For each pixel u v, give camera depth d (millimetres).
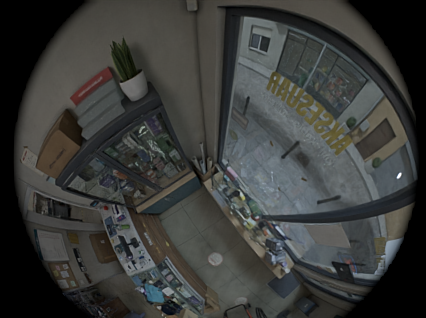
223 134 1262
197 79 815
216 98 834
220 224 1954
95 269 658
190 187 1750
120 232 998
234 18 312
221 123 1093
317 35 138
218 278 1453
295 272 1367
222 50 511
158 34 372
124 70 352
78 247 643
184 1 243
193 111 1085
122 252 875
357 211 261
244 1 169
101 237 1336
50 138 165
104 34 171
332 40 109
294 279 1278
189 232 1868
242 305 1089
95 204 933
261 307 1004
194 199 2155
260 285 1328
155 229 1512
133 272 769
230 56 527
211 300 1027
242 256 1667
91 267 612
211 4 249
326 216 482
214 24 354
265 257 1290
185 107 984
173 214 2005
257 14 220
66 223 659
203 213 2040
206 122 1258
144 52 419
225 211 1642
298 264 1119
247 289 1304
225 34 413
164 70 599
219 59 558
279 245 688
